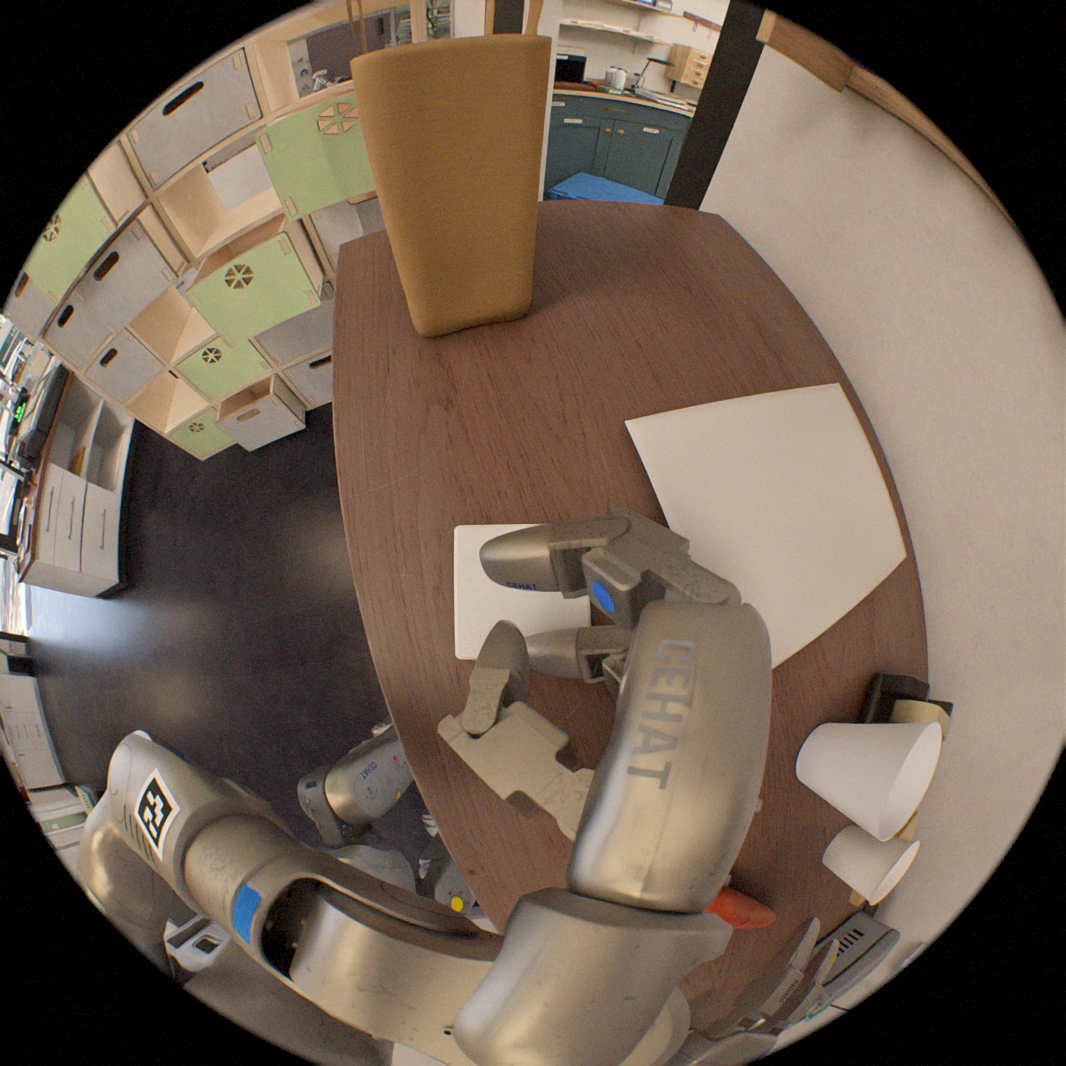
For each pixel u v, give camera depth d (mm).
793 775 184
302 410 1155
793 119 105
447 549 210
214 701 935
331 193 376
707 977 119
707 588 90
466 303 217
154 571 1016
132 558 1014
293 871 50
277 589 1053
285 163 260
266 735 934
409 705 190
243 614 1023
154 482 1101
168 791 51
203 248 405
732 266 289
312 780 347
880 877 74
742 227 309
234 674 971
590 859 53
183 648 964
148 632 953
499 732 100
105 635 899
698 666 70
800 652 205
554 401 234
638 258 277
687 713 64
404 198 121
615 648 151
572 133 994
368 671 1020
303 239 535
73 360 280
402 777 437
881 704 178
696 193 341
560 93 715
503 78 61
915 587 221
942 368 142
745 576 207
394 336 242
